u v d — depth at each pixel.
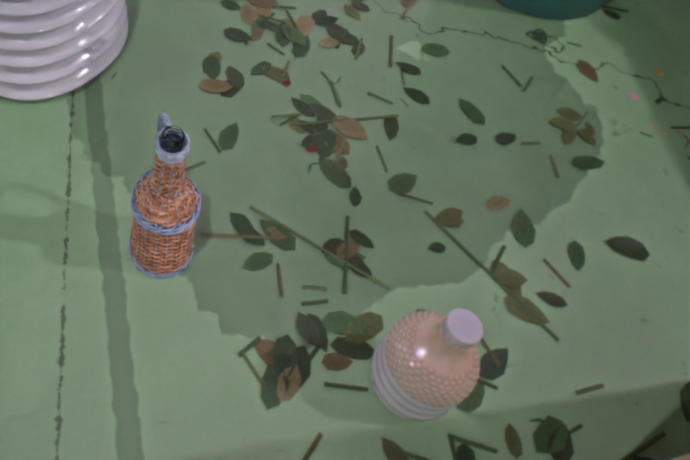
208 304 0.919
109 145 1.079
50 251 0.958
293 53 1.221
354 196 1.036
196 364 0.867
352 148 1.095
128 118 1.115
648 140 1.132
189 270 0.949
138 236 0.890
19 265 0.943
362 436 0.821
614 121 1.155
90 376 0.852
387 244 0.988
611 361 0.892
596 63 1.241
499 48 1.255
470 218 1.022
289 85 1.175
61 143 1.077
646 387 0.873
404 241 0.992
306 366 0.869
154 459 0.796
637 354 0.900
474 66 1.223
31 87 1.108
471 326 0.715
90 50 1.117
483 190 1.055
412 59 1.228
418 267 0.967
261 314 0.913
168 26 1.255
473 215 1.025
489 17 1.308
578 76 1.218
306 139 1.100
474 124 1.138
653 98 1.192
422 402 0.768
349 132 1.112
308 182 1.050
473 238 1.000
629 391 0.869
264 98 1.154
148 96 1.146
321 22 1.276
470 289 0.949
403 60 1.225
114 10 1.131
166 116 0.814
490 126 1.136
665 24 1.316
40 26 1.014
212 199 1.024
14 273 0.935
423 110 1.152
